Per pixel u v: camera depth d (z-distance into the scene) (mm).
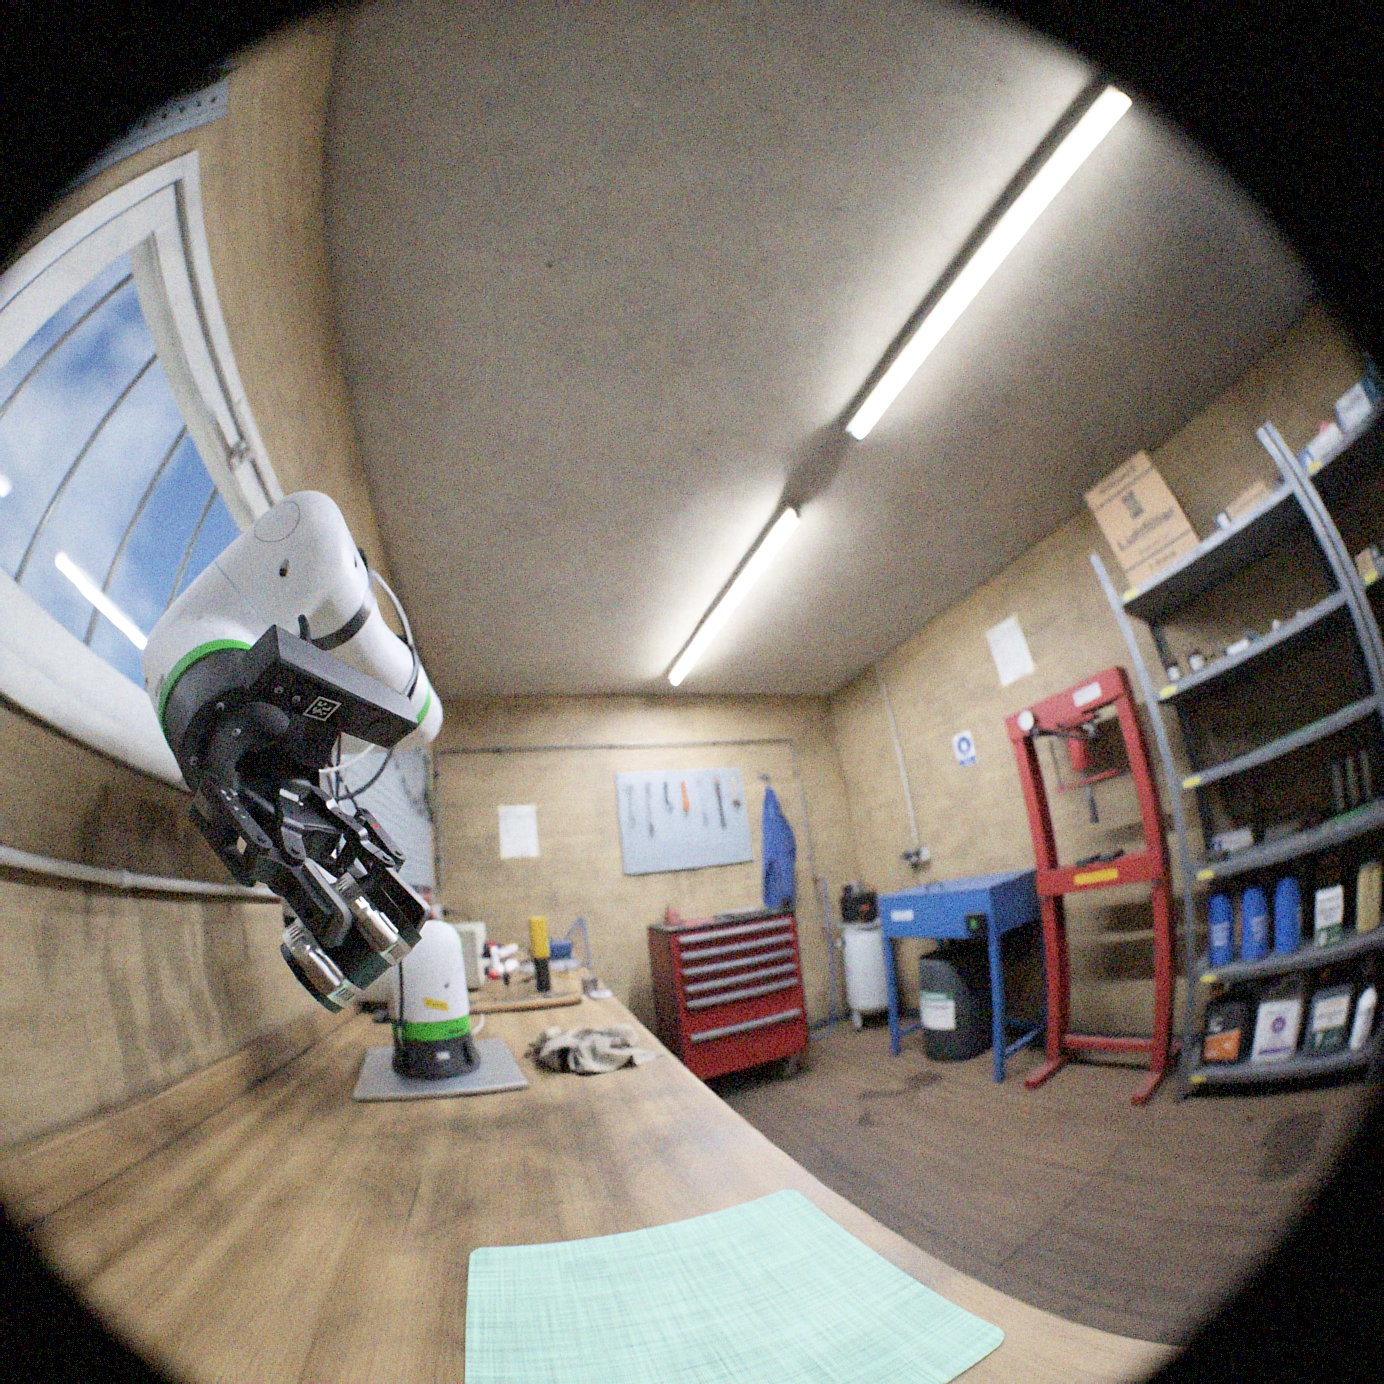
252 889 622
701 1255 229
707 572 2031
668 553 1878
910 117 307
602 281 796
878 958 2706
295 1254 157
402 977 581
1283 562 639
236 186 173
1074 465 1299
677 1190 330
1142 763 1197
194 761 224
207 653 243
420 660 2422
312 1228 200
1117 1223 397
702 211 631
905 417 1219
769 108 362
